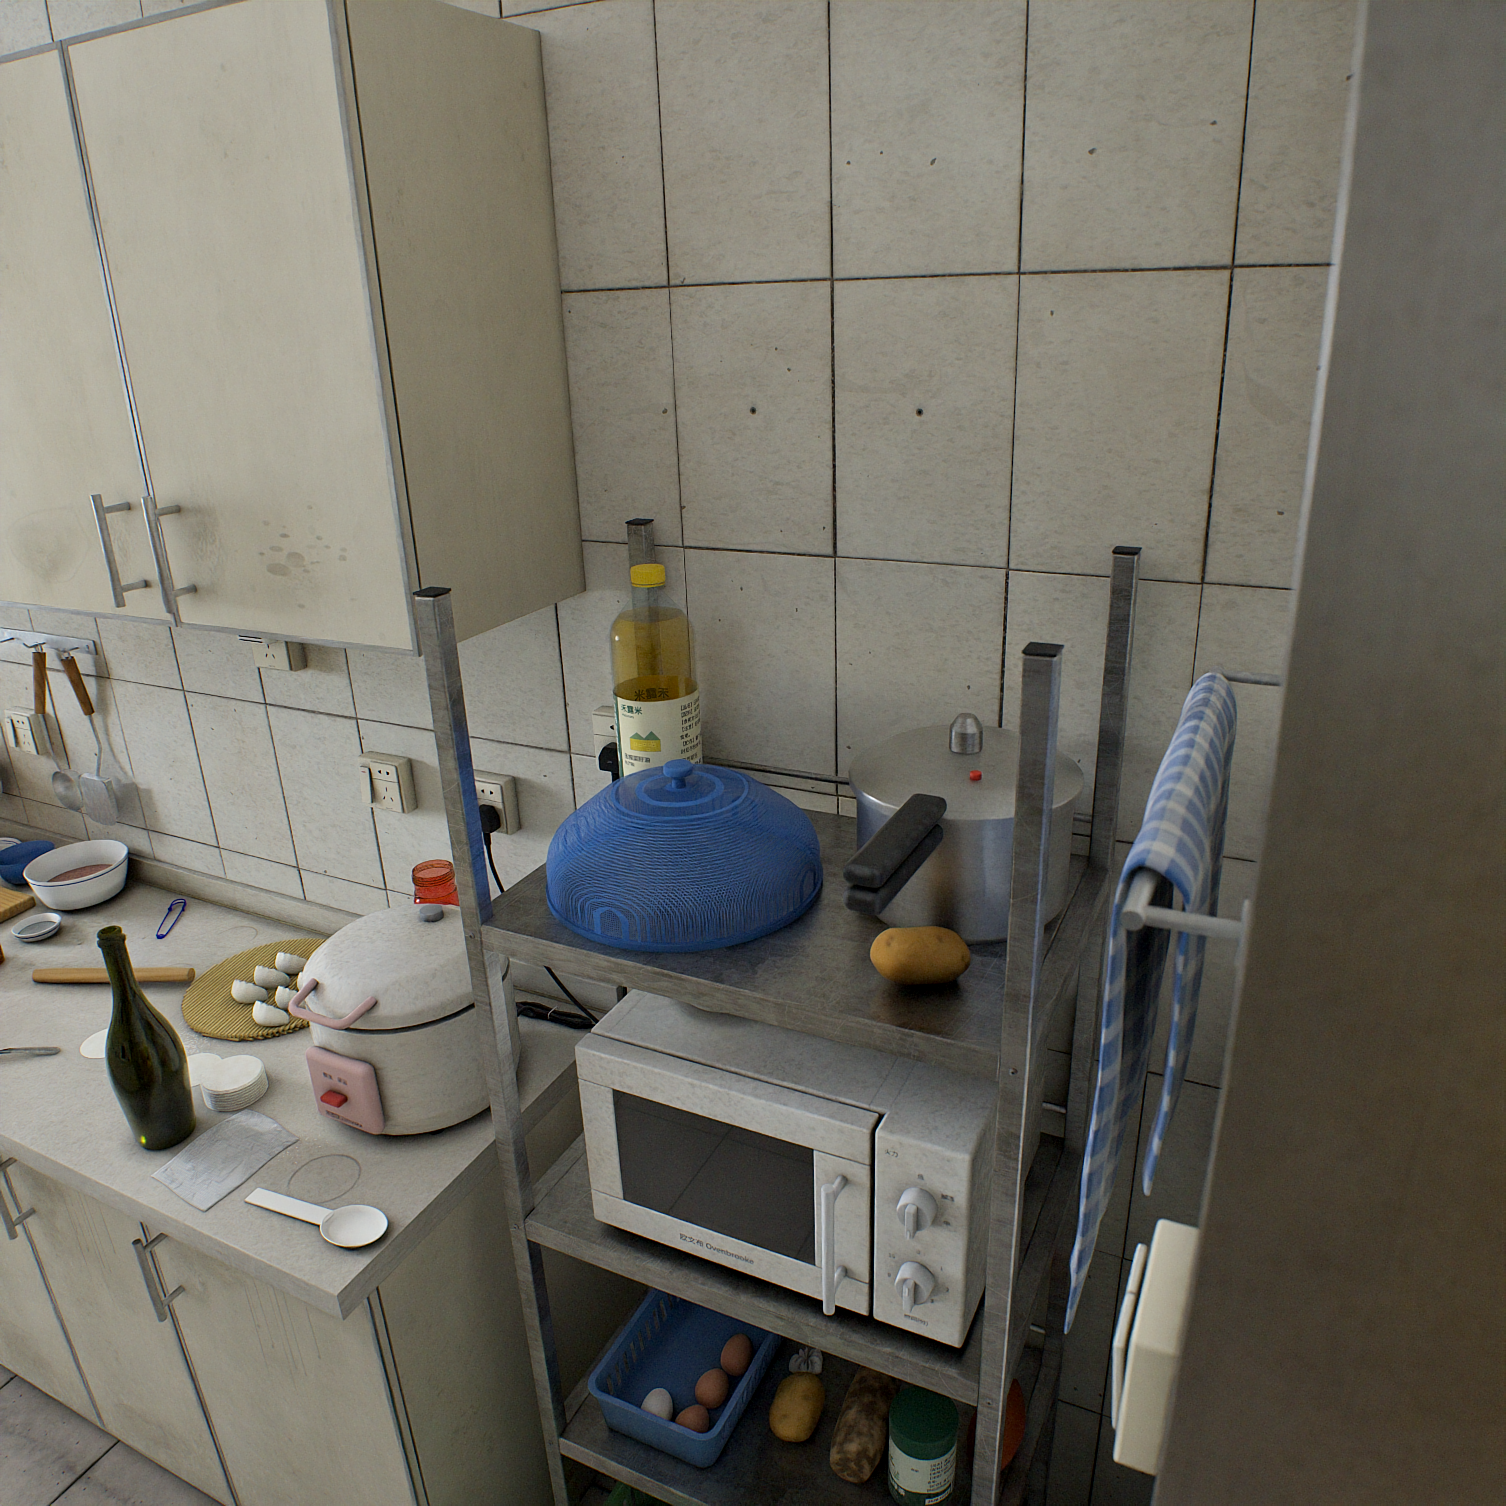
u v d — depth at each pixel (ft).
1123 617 3.796
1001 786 3.521
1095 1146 2.253
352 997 4.597
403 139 3.608
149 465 4.311
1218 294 3.469
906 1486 4.419
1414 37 0.825
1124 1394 1.749
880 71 3.670
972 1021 3.281
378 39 3.452
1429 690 0.977
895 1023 3.286
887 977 3.413
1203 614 3.820
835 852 4.321
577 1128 5.414
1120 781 4.062
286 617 4.257
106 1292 5.300
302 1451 4.949
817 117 3.808
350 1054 4.643
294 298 3.721
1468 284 0.865
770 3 3.743
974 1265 3.691
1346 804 1.042
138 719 6.658
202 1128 4.911
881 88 3.687
